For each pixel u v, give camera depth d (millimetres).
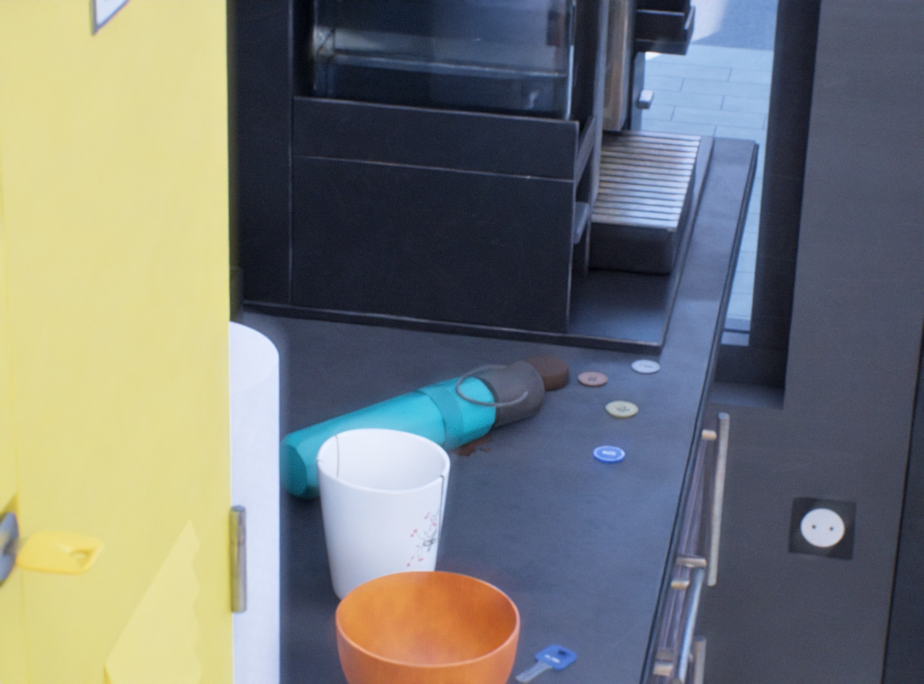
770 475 2915
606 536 1769
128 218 848
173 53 882
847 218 2766
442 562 1728
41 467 781
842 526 2925
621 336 2058
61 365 791
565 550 1749
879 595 2954
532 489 1831
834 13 2672
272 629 1542
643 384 2002
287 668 1597
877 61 2685
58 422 794
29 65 731
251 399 1452
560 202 2011
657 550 1753
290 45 1999
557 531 1774
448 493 1822
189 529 969
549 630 1649
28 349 757
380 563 1638
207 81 931
